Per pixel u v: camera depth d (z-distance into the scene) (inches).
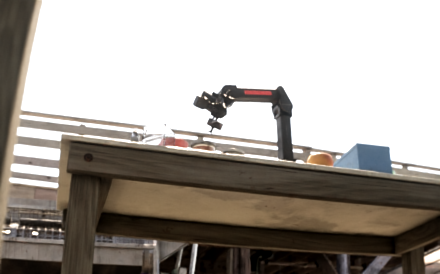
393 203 71.21
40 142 291.37
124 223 91.89
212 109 80.87
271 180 68.14
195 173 66.14
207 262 390.31
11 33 25.50
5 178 23.82
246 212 88.66
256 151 319.71
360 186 70.89
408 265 98.53
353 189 70.45
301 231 99.25
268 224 95.17
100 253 152.12
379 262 333.48
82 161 63.42
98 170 63.46
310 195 68.69
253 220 93.00
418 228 94.97
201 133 315.69
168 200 84.03
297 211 87.46
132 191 80.64
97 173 63.52
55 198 281.84
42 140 292.06
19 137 289.60
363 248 100.40
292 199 81.72
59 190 81.73
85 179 64.27
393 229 97.49
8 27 25.59
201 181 65.93
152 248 154.99
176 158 66.32
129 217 92.49
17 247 147.13
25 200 156.97
